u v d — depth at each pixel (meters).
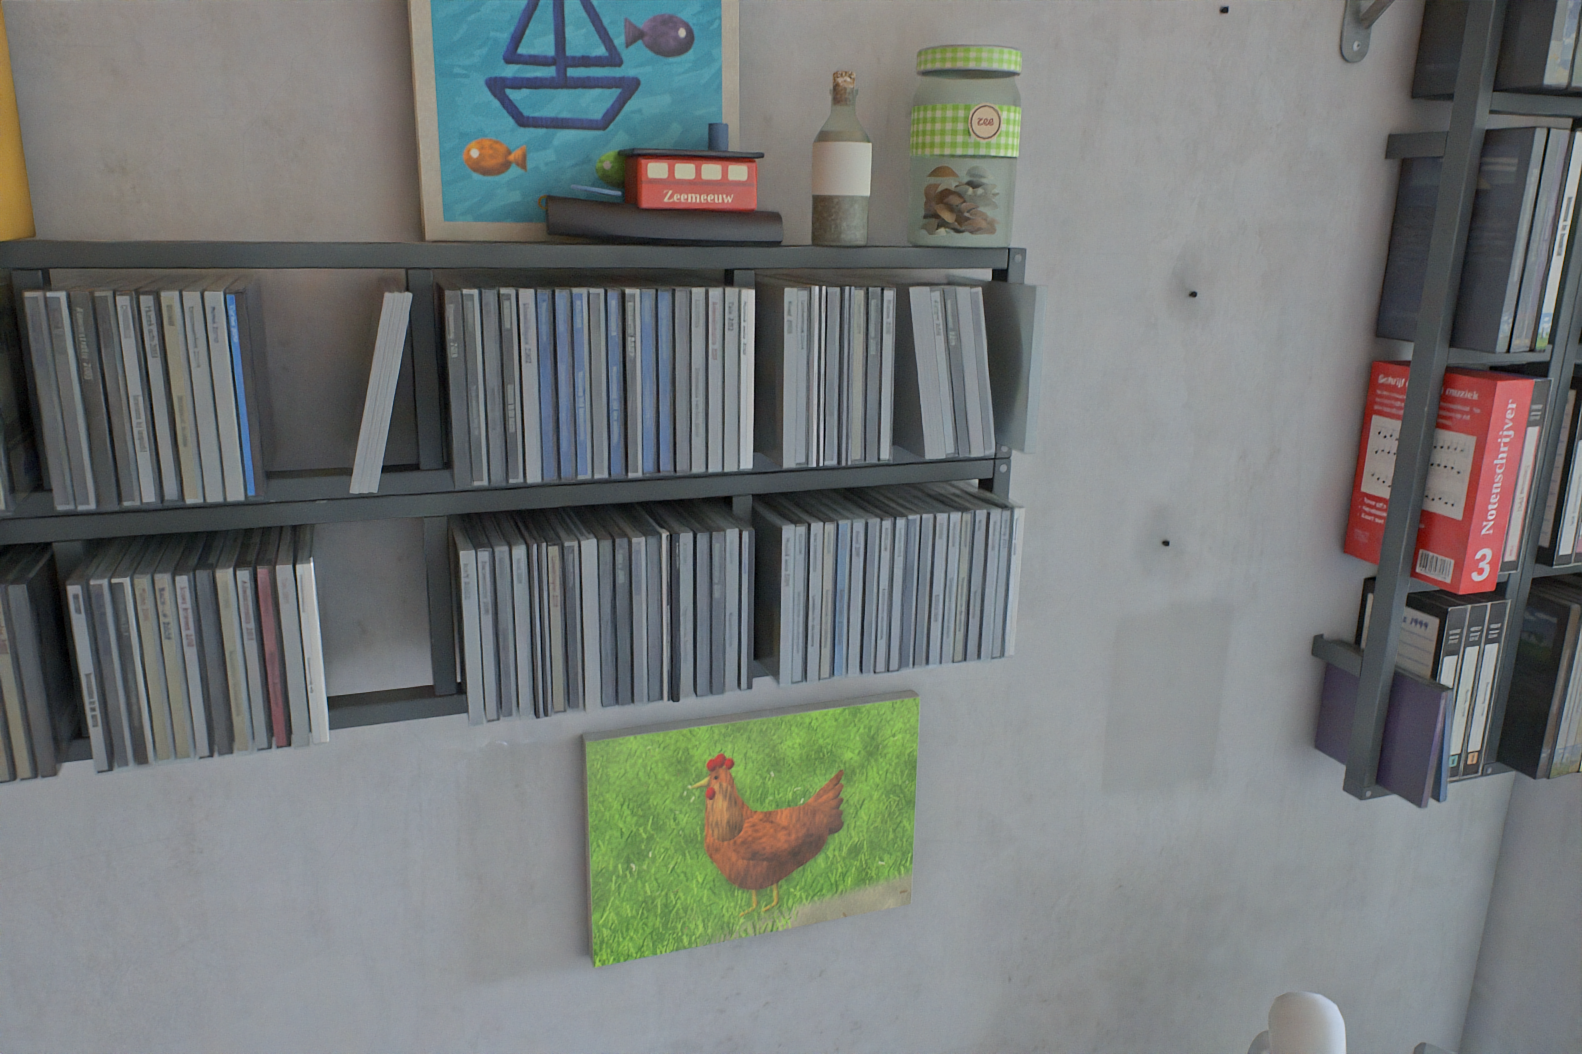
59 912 0.869
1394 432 1.138
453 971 0.992
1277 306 1.107
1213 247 1.065
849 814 1.066
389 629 0.898
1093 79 0.981
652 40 0.817
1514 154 1.000
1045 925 1.210
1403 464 1.110
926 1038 1.194
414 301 0.763
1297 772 1.278
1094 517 1.098
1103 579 1.120
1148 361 1.073
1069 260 1.018
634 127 0.826
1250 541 1.170
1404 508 1.113
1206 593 1.168
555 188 0.817
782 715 1.017
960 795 1.128
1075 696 1.145
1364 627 1.241
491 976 1.005
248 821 0.899
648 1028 1.075
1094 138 0.996
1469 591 1.088
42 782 0.841
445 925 0.978
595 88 0.811
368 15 0.787
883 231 0.952
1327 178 1.089
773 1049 1.130
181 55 0.756
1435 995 1.465
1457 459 1.075
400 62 0.801
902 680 1.071
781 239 0.823
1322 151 1.079
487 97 0.789
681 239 0.797
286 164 0.793
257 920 0.922
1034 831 1.172
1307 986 1.377
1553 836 1.366
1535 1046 1.408
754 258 0.833
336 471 0.784
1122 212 1.024
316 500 0.775
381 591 0.889
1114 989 1.268
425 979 0.985
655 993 1.067
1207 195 1.049
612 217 0.783
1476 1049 1.486
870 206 0.943
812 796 1.047
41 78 0.734
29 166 0.744
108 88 0.748
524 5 0.784
